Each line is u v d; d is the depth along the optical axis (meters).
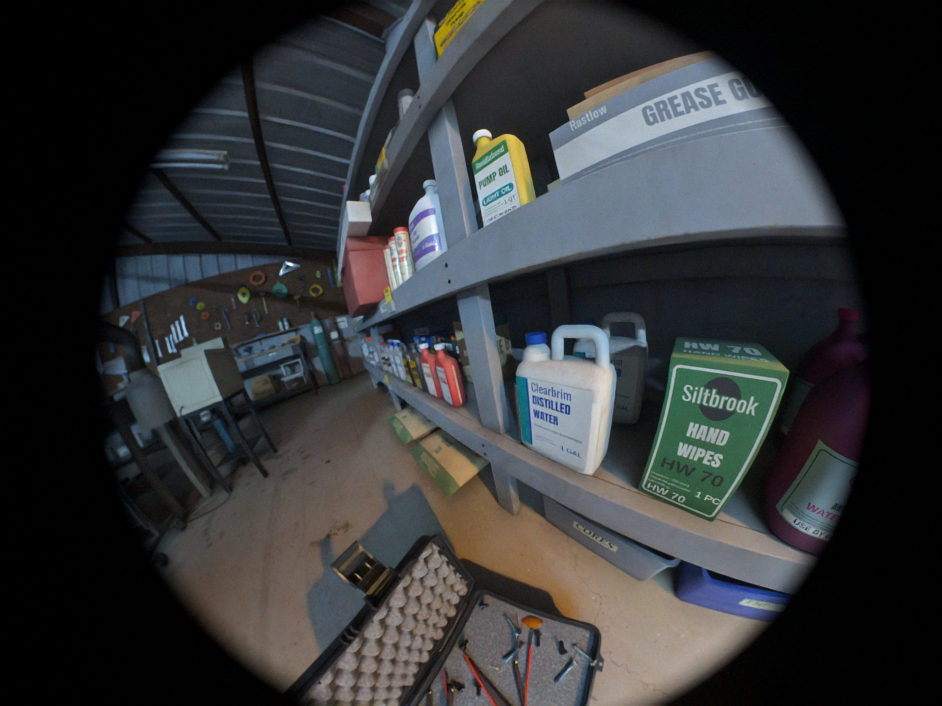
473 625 0.238
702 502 0.161
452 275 0.370
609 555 0.362
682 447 0.185
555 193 0.180
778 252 0.194
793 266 0.172
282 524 0.548
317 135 0.837
